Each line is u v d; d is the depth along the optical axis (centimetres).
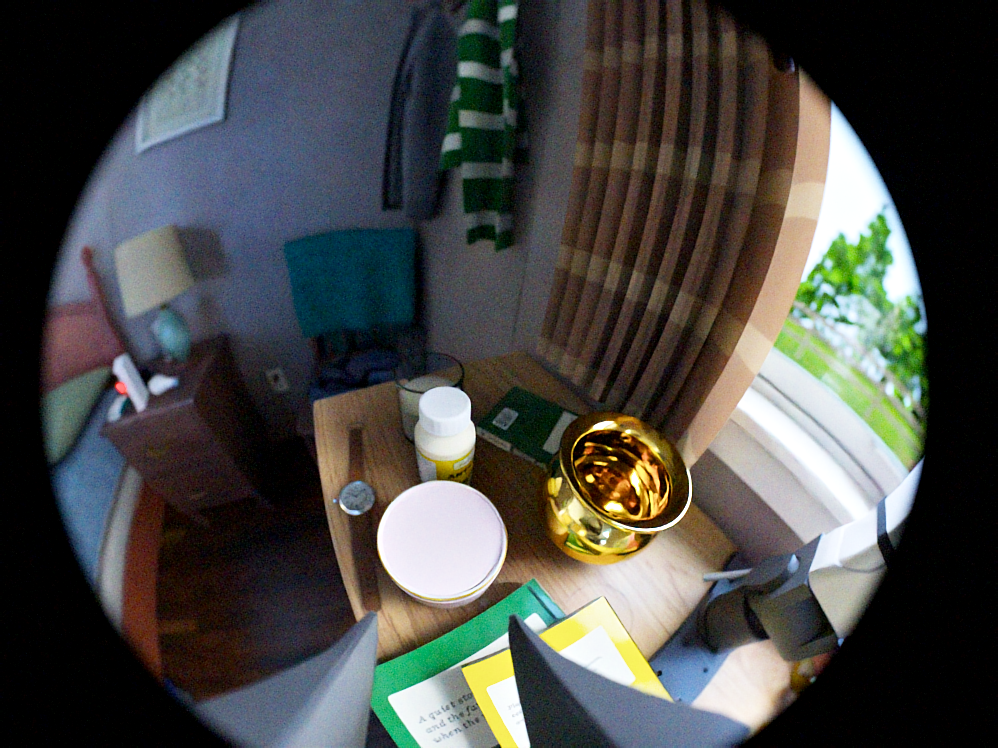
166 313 41.3
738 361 15.7
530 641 5.3
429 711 8.4
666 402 21.0
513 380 44.3
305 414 66.5
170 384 41.5
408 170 52.9
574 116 26.2
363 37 34.0
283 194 58.1
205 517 65.4
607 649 10.8
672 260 17.1
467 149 35.4
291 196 60.1
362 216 77.3
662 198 15.8
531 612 15.0
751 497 19.6
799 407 17.3
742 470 20.1
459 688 10.1
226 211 49.5
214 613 39.0
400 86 41.7
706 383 17.2
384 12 28.8
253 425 82.3
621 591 18.4
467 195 40.9
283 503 83.1
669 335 19.4
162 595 31.1
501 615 14.8
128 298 26.7
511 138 33.4
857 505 7.2
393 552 16.0
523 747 5.6
